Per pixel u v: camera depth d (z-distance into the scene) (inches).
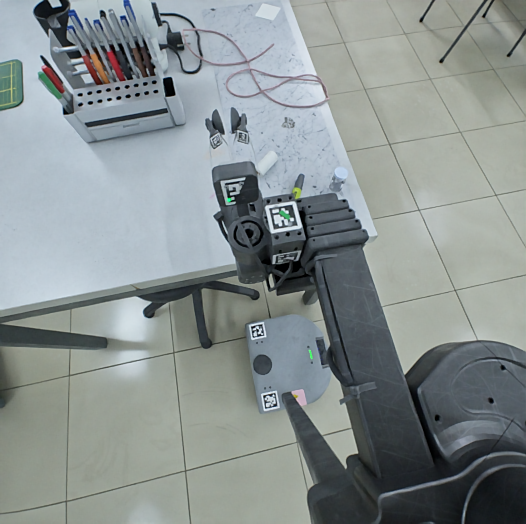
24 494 40.15
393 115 65.35
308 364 40.67
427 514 6.80
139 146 24.31
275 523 39.41
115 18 19.72
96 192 22.69
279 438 42.92
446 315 49.64
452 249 53.97
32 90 26.36
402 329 48.72
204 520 39.43
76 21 19.25
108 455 41.91
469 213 56.71
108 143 24.38
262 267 11.46
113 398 44.52
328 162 23.90
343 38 74.25
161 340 47.64
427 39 74.41
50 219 21.81
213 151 24.21
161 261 20.74
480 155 61.68
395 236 54.78
